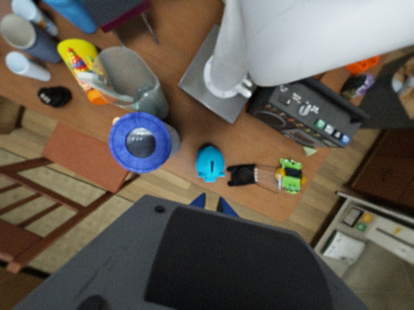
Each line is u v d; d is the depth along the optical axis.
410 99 0.718
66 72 0.379
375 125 0.868
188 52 0.396
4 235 0.383
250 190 0.481
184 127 0.428
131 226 0.070
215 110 0.411
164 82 0.403
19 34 0.313
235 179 0.441
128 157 0.232
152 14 0.374
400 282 1.038
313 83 0.267
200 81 0.395
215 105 0.409
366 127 0.922
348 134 0.329
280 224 1.324
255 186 0.480
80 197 1.125
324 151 0.481
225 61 0.260
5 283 1.009
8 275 1.051
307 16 0.105
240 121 0.440
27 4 0.311
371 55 0.125
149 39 0.383
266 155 0.465
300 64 0.128
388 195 0.999
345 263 1.288
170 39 0.387
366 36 0.101
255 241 0.055
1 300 0.935
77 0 0.296
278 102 0.303
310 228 1.361
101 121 0.406
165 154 0.238
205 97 0.403
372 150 1.248
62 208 1.127
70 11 0.297
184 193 1.194
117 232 0.064
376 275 1.151
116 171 0.696
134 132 0.255
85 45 0.319
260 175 0.475
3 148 1.021
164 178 1.158
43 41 0.310
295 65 0.129
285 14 0.111
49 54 0.332
